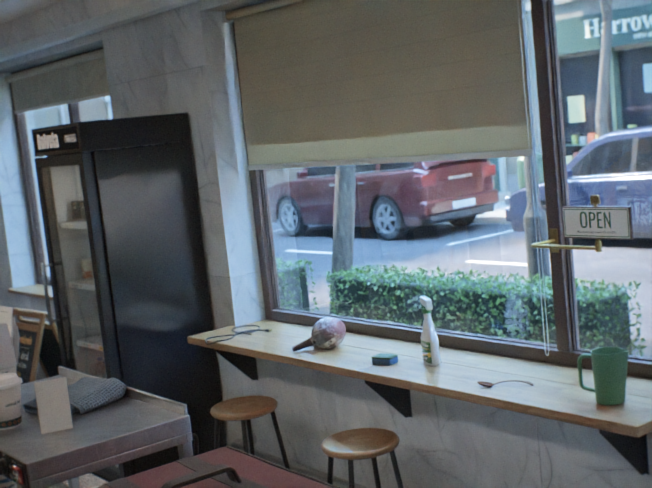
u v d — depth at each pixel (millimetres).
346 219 8807
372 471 4517
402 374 3913
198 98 5180
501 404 3449
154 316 5166
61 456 1855
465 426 3999
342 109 4546
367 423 4492
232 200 5203
